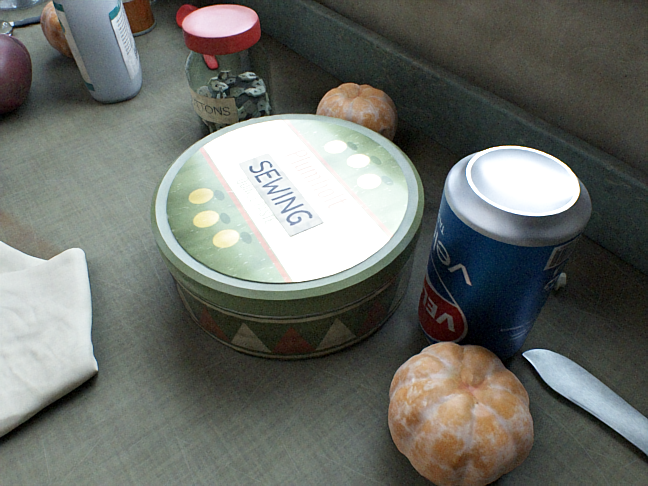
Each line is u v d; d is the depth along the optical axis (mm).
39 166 428
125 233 371
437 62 421
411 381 230
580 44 316
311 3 494
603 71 312
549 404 273
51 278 324
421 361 234
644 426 259
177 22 597
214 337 302
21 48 469
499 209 205
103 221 380
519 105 375
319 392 282
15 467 259
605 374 284
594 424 265
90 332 296
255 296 248
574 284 327
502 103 365
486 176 224
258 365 294
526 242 202
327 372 290
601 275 332
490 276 222
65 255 332
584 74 323
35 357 286
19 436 270
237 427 270
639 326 304
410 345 300
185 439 266
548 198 214
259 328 270
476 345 244
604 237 341
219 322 280
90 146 446
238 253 266
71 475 255
